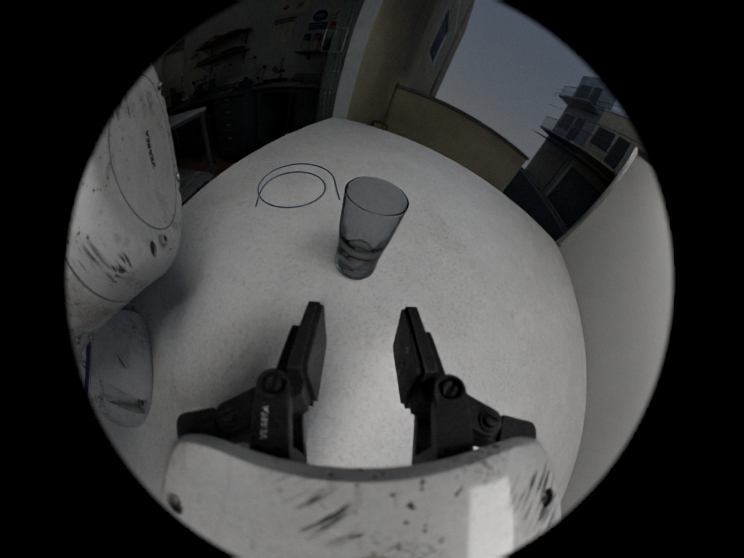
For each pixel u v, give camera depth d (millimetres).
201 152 1430
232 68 792
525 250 450
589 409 201
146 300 142
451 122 1282
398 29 421
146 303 140
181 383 123
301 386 57
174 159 74
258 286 214
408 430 173
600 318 314
